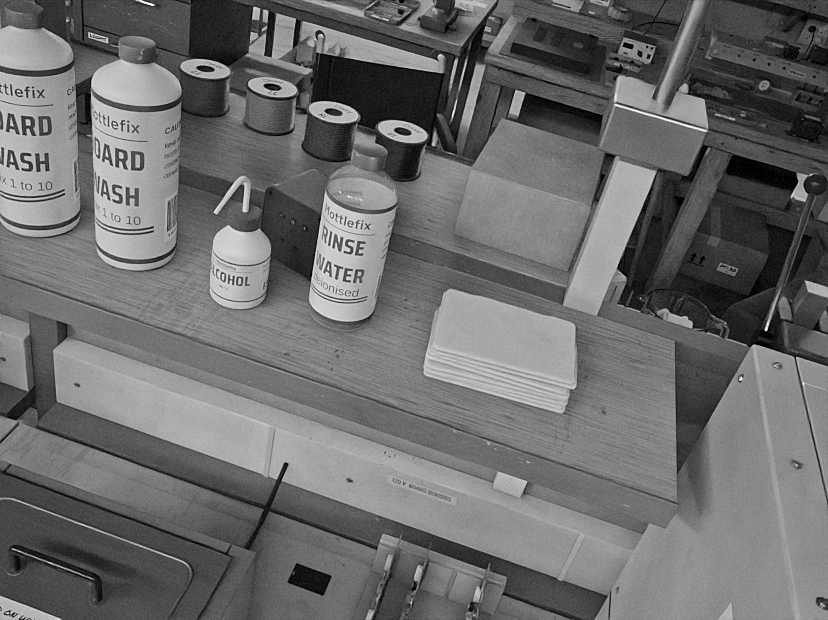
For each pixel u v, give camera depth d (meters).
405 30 3.269
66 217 0.894
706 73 3.646
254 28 4.821
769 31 3.880
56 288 0.829
